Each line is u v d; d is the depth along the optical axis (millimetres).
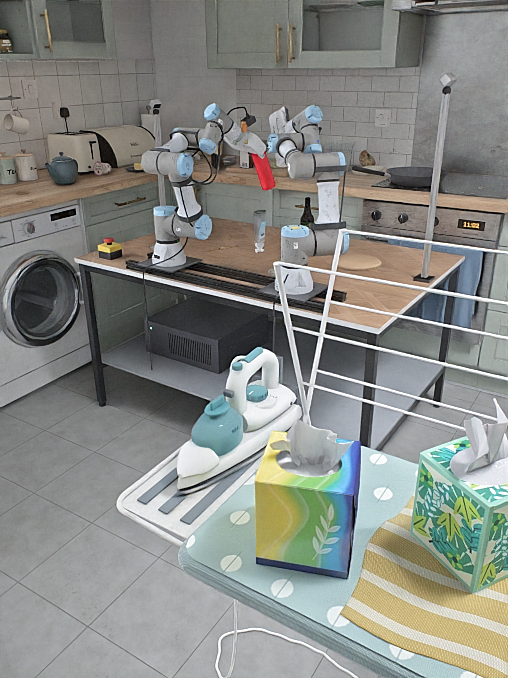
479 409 2727
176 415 2700
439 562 739
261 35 3042
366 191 2720
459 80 2916
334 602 686
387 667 620
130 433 2573
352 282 2186
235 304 2101
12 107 3016
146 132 3552
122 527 2055
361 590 700
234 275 2225
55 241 2799
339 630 653
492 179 2871
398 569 728
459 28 2839
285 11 2925
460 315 2615
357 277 1249
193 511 852
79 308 2953
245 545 767
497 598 688
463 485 672
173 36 3689
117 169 3280
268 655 1611
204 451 889
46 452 2454
